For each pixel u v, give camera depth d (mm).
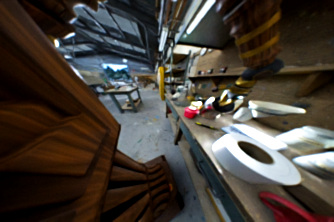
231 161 198
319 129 265
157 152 952
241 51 158
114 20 3825
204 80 977
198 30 524
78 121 65
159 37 2097
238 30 127
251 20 111
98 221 60
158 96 3988
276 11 105
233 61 604
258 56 152
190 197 596
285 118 387
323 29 281
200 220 499
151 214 241
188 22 368
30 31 56
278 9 105
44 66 58
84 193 54
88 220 55
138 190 198
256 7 103
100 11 3422
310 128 269
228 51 634
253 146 225
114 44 7306
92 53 10542
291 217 130
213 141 325
